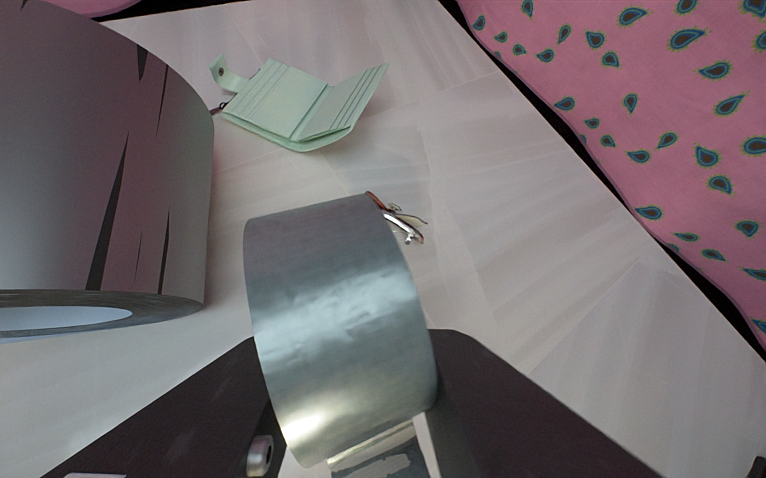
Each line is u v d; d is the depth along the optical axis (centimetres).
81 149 13.0
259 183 28.5
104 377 20.4
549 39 38.2
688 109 30.2
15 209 11.0
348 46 38.6
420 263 28.9
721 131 28.7
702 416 29.1
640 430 27.2
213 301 23.7
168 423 5.3
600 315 31.1
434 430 7.6
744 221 30.1
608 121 37.4
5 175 11.1
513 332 28.2
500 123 39.3
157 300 15.4
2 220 10.7
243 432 5.1
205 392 6.1
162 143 16.4
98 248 12.4
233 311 23.7
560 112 42.2
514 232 32.8
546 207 35.3
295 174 29.7
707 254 34.6
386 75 38.1
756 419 30.3
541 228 33.9
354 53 38.4
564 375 27.7
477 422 5.6
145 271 13.8
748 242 31.1
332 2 41.4
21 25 13.3
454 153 35.4
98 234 12.5
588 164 73.1
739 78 26.5
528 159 37.8
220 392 6.1
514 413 5.9
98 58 14.8
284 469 20.6
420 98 37.8
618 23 32.3
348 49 38.4
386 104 36.1
